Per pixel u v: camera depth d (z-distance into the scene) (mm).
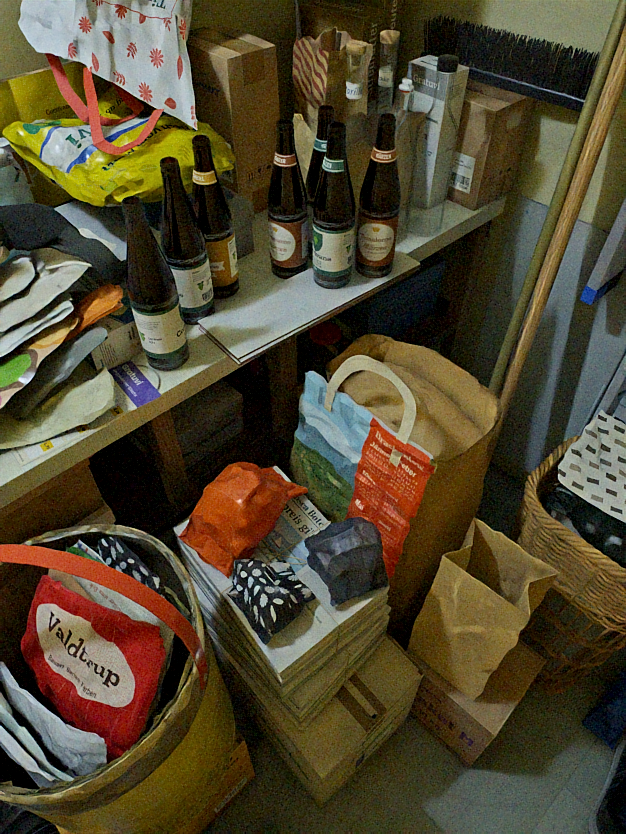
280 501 930
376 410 992
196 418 1106
